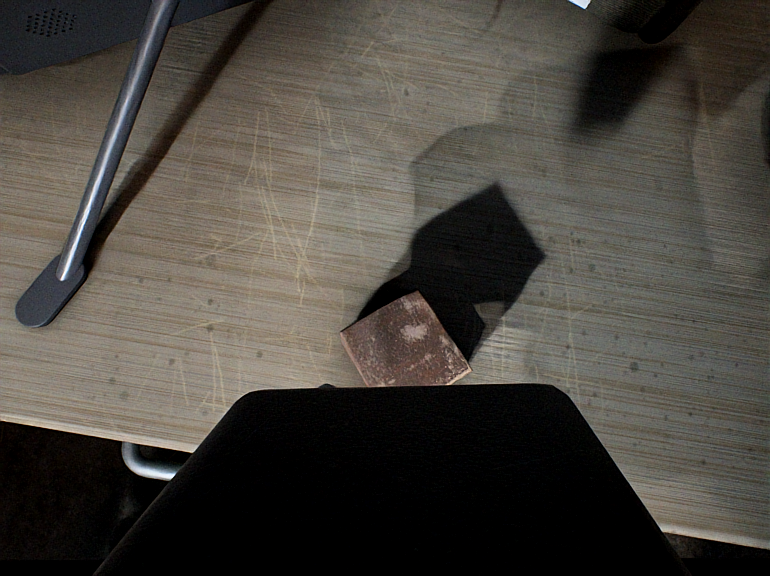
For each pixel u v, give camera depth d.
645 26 0.238
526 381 0.223
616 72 0.249
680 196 0.239
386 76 0.245
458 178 0.238
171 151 0.236
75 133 0.236
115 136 0.196
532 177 0.239
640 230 0.236
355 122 0.241
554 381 0.223
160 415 0.216
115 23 0.216
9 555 0.944
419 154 0.239
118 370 0.219
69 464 0.973
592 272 0.232
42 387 0.217
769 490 0.218
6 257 0.226
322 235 0.231
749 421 0.223
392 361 0.200
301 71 0.244
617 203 0.238
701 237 0.236
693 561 0.064
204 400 0.218
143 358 0.220
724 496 0.217
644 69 0.250
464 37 0.250
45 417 0.215
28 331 0.221
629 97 0.247
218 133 0.238
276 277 0.228
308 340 0.223
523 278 0.231
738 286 0.233
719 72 0.250
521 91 0.246
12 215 0.229
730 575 0.061
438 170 0.238
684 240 0.236
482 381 0.222
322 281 0.228
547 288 0.230
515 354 0.225
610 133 0.243
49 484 0.966
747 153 0.244
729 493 0.217
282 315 0.225
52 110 0.238
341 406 0.052
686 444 0.220
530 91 0.246
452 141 0.241
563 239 0.234
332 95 0.243
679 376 0.225
